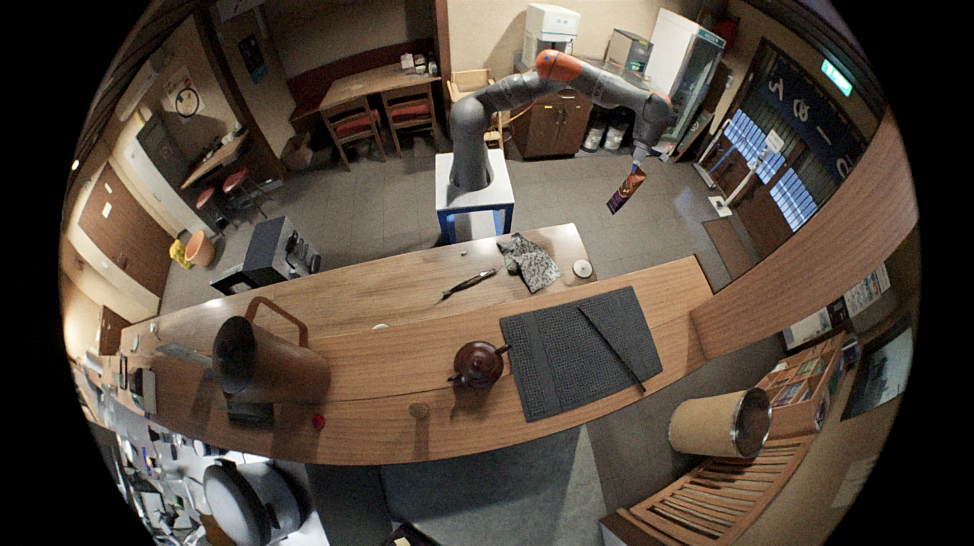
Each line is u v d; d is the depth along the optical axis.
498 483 1.289
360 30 2.089
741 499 0.522
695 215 2.284
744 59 1.350
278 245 1.411
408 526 1.110
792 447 0.568
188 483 0.386
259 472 0.508
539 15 1.352
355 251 2.007
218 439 0.335
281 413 0.407
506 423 0.434
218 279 1.265
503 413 0.443
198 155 1.491
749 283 0.344
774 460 0.576
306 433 0.396
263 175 2.185
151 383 0.309
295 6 1.418
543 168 2.459
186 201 1.520
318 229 2.110
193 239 1.756
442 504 1.208
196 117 1.180
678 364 0.475
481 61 1.944
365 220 2.150
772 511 0.294
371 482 1.083
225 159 1.489
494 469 1.333
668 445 1.338
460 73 1.902
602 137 2.575
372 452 0.395
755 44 1.076
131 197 0.981
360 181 2.373
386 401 0.444
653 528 0.765
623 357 0.485
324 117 1.796
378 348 0.491
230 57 1.063
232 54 1.073
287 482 0.582
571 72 0.733
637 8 1.454
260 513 0.350
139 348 0.628
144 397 0.245
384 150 2.589
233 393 0.225
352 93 1.974
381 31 2.199
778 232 1.761
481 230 1.719
